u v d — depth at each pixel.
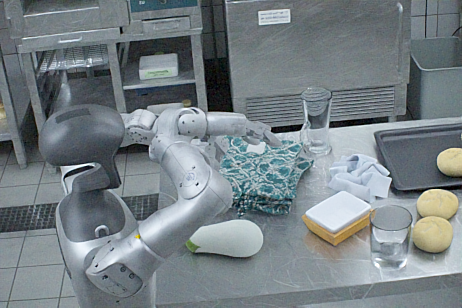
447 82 3.455
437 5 4.033
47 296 2.797
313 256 1.525
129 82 3.351
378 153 1.834
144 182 3.416
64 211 1.270
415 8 4.035
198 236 1.531
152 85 3.324
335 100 3.437
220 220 1.653
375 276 1.457
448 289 1.868
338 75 3.317
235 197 1.635
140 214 3.219
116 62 3.247
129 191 3.363
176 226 1.132
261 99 3.413
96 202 1.242
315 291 1.444
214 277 1.494
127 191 3.364
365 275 1.463
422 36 4.123
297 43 3.228
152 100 3.744
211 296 1.447
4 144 3.814
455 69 3.419
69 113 1.176
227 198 1.150
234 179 1.671
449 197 1.593
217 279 1.488
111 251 1.158
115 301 1.262
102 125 1.171
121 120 1.202
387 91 3.428
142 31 3.112
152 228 1.140
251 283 1.471
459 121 1.935
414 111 3.673
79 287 1.235
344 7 3.154
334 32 3.211
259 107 3.434
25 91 3.863
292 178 1.696
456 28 4.107
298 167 1.774
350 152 1.848
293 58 3.263
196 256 1.554
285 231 1.603
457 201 1.594
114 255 1.148
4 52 4.029
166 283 1.489
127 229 1.252
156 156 1.243
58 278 2.884
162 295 1.459
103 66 4.112
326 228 1.534
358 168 1.730
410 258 1.493
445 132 1.882
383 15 3.181
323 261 1.509
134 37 3.188
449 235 1.490
